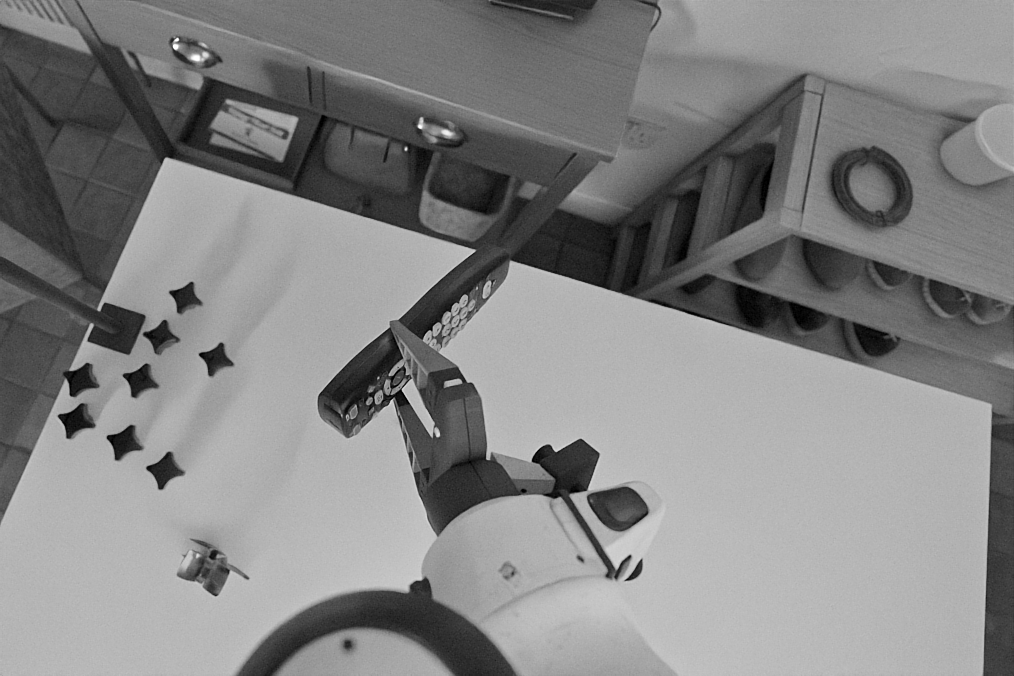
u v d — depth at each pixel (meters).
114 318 0.758
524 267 0.802
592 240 1.673
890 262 0.909
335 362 0.762
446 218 1.379
